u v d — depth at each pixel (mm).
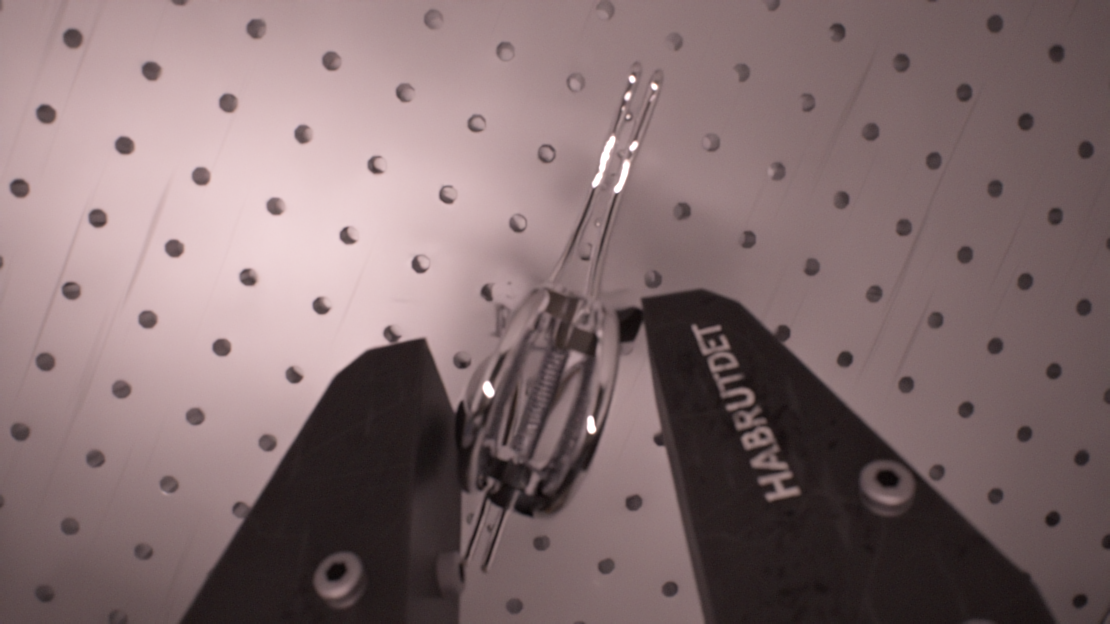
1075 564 312
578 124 276
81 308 269
